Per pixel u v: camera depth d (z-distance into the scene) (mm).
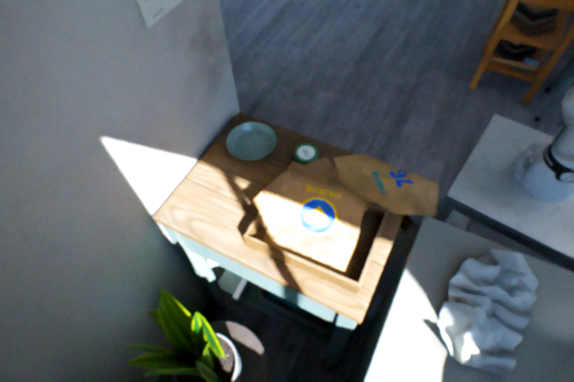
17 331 671
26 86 523
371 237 832
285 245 824
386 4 2818
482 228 1444
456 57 2428
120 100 686
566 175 1010
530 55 2133
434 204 945
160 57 737
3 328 642
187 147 940
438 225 894
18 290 640
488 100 2192
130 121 729
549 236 1035
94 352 910
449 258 845
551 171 1038
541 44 1899
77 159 649
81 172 667
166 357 671
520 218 1071
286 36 2638
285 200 875
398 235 1068
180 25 754
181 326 714
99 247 784
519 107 2148
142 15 655
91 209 723
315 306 850
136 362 580
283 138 1021
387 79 2334
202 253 976
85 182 684
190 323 722
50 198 629
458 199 1116
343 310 750
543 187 1079
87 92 616
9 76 498
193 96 882
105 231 782
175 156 908
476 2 2782
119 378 1068
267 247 790
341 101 2239
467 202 1109
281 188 880
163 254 1030
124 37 642
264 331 1500
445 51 2468
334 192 857
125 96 693
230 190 929
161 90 775
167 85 786
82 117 626
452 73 2341
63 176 636
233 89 1037
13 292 632
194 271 1169
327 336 1284
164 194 926
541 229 1049
